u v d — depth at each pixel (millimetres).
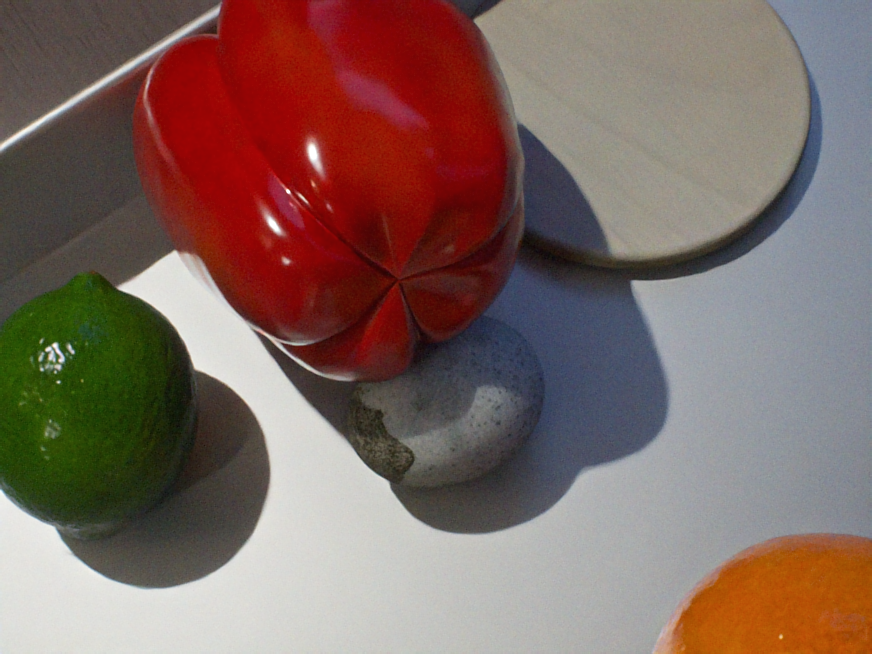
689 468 394
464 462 368
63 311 360
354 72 332
